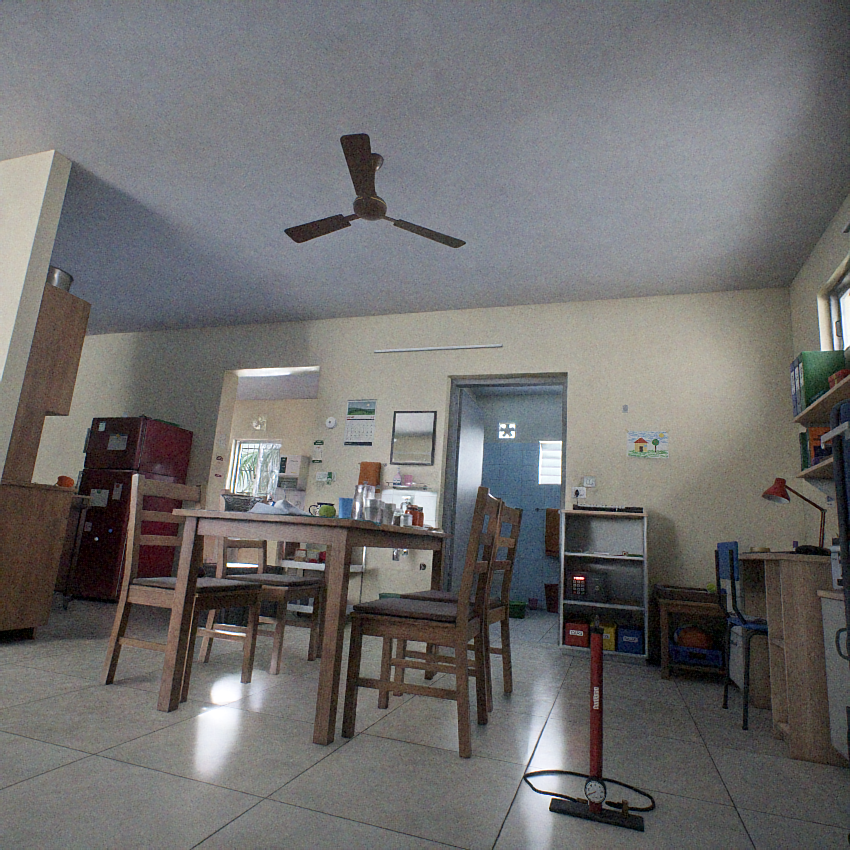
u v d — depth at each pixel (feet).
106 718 6.538
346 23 7.648
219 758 5.634
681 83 8.214
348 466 16.672
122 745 5.782
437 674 9.986
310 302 16.881
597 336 15.118
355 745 6.260
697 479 13.582
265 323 18.816
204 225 13.018
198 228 13.167
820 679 6.949
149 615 14.123
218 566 9.816
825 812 5.407
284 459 27.542
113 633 7.969
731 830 4.897
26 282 10.194
